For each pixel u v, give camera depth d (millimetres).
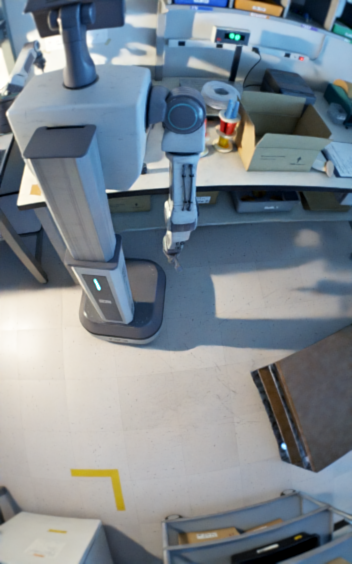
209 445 1490
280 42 1130
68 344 1660
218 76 1353
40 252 1705
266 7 736
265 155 998
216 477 1412
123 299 1155
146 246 1936
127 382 1604
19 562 566
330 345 1302
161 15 936
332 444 1109
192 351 1699
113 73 541
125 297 1154
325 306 1857
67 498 1285
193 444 1488
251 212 1854
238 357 1700
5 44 872
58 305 1745
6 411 1456
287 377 1236
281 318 1807
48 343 1650
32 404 1497
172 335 1728
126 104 495
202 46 1136
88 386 1576
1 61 993
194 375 1645
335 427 1143
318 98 1379
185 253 1935
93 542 951
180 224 852
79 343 1668
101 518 1254
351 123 1271
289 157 1017
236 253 1960
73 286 1799
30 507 1218
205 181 1038
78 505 1274
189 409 1568
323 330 1791
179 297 1819
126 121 530
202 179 1041
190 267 1900
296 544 762
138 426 1511
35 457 1368
